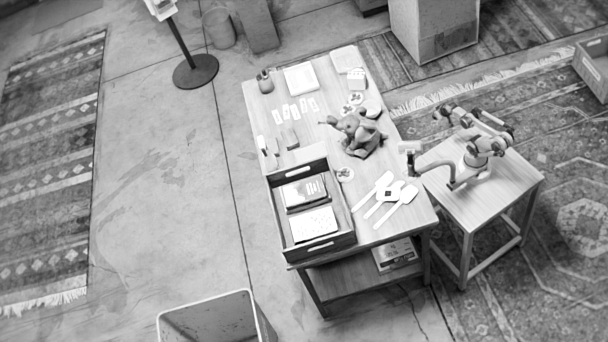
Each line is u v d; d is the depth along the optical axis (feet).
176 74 13.596
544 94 10.799
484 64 11.656
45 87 14.770
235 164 11.490
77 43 15.719
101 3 16.797
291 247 6.740
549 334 8.011
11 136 13.836
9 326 10.258
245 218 10.618
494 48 11.862
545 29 11.891
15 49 16.521
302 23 13.817
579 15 11.940
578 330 7.926
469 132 7.904
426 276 8.645
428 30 11.204
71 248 11.098
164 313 7.781
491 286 8.713
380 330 8.717
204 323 8.321
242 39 13.960
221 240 10.433
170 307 9.794
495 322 8.342
